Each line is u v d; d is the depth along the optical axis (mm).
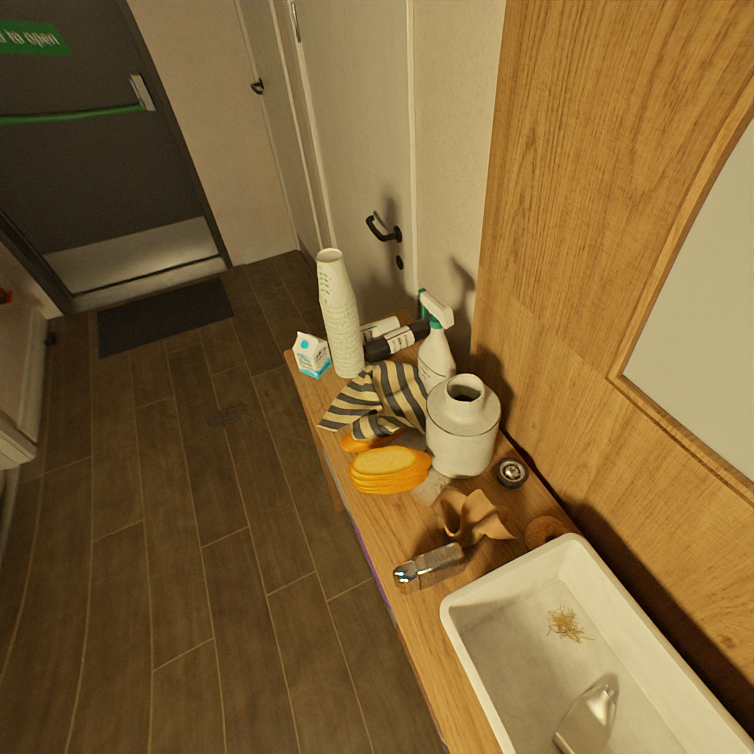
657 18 461
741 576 599
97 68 2436
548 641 749
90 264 2981
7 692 1629
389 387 1132
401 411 1071
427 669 739
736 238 471
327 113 1652
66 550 1901
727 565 609
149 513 1974
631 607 680
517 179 706
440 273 1231
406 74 1011
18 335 2553
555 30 560
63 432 2307
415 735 1425
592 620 765
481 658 740
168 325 2797
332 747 1424
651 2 463
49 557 1890
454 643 662
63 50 2369
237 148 2729
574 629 758
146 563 1833
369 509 922
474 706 706
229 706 1510
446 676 731
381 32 1092
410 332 1194
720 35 424
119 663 1622
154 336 2738
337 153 1704
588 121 555
